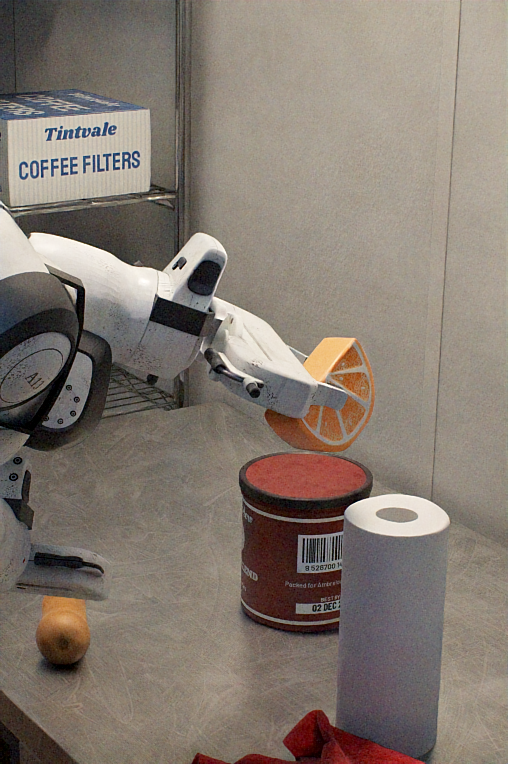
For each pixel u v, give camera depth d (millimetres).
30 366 1022
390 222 2139
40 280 1027
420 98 2048
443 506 2145
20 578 1479
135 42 2607
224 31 2390
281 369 1366
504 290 1977
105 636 1792
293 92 2272
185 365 1420
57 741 1580
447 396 2100
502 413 2017
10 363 1013
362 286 2213
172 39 2513
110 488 2204
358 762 1511
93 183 2463
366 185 2169
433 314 2093
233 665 1734
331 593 1801
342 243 2235
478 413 2055
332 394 1431
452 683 1707
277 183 2341
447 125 2011
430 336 2106
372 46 2111
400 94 2080
